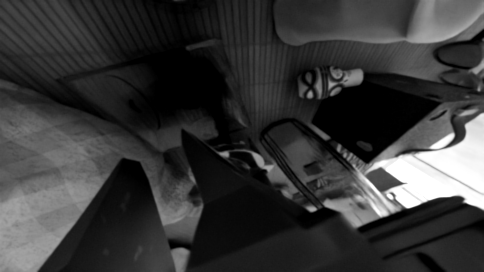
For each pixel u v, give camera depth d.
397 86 0.153
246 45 0.145
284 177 0.411
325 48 0.167
